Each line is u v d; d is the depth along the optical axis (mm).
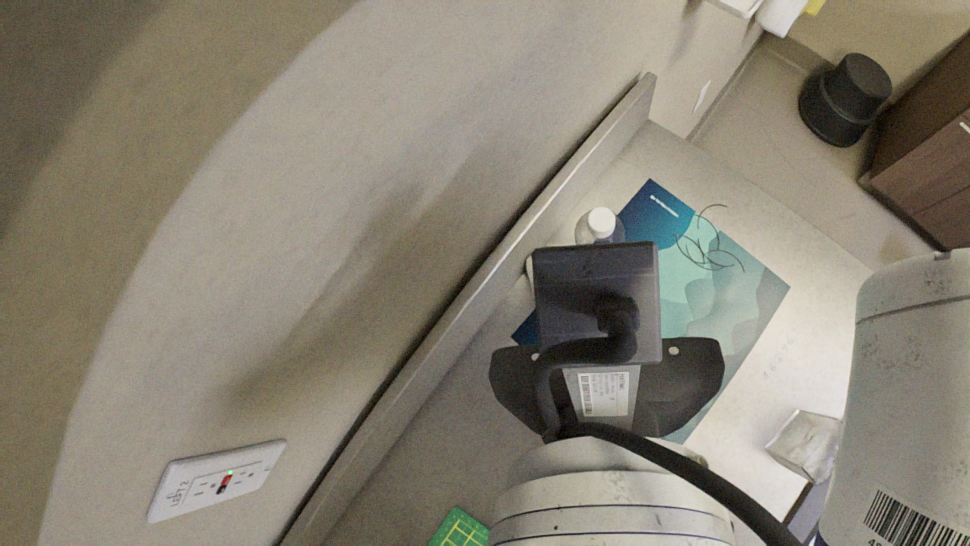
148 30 59
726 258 482
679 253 486
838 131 1436
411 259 283
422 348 362
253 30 91
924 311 89
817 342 442
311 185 158
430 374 397
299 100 126
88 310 73
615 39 349
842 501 96
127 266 85
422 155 222
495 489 404
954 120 848
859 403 107
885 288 109
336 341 248
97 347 79
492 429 427
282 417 226
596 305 111
